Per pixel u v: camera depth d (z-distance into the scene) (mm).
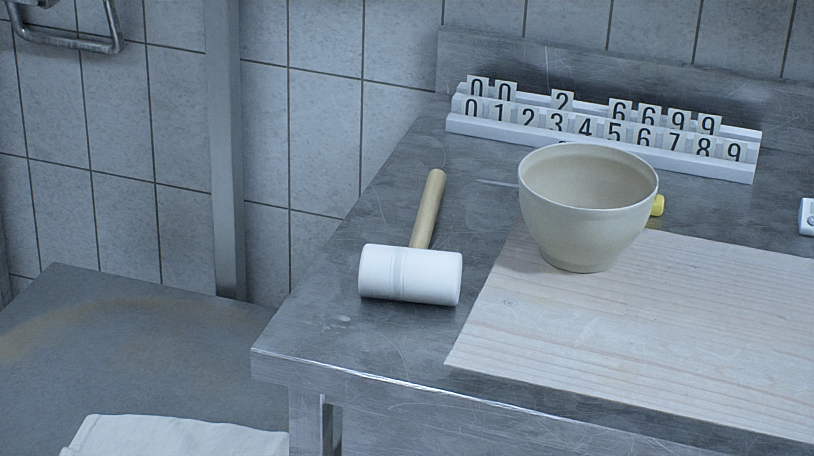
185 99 2175
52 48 2206
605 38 1907
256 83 2119
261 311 2209
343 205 2180
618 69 1898
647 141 1835
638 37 1892
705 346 1472
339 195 2173
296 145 2152
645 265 1609
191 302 2224
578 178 1658
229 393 2023
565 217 1520
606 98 1925
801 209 1695
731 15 1836
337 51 2048
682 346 1470
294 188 2193
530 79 1947
